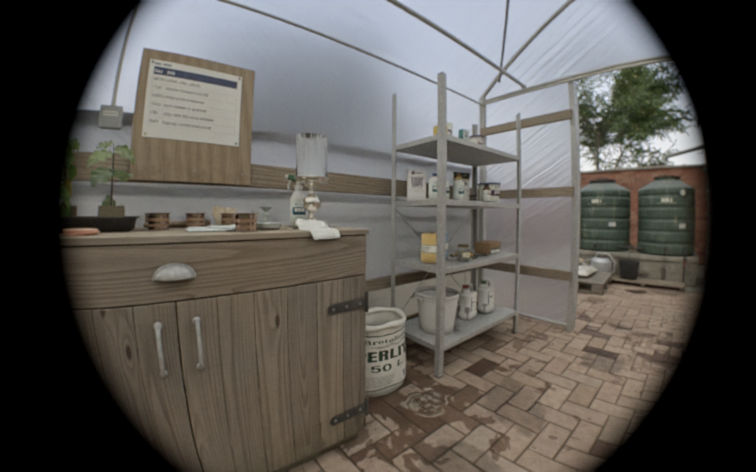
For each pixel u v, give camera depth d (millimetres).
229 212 1107
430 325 1710
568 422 1107
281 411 839
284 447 841
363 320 1040
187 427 664
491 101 2581
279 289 840
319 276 924
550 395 1324
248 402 776
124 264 593
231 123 1273
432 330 1708
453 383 1486
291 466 904
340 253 973
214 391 717
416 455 992
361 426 1039
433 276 2219
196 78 1165
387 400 1344
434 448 1027
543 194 2226
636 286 3336
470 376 1550
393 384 1410
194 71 1158
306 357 897
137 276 611
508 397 1338
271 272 825
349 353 1002
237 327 763
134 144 1029
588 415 1131
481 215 2707
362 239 1031
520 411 1222
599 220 4009
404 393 1403
